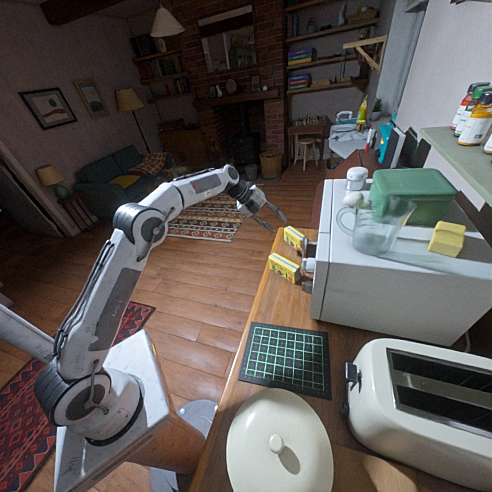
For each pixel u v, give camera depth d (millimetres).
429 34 1096
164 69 3925
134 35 3786
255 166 3723
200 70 3434
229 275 2141
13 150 2522
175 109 4402
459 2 842
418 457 359
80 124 3165
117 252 461
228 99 3435
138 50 3827
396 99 2277
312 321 673
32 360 1733
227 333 1668
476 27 717
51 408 411
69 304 2159
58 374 450
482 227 592
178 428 810
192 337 1686
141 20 3613
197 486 438
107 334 463
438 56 969
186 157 4563
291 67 3213
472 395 337
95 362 454
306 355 596
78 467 508
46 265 2752
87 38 3132
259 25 2880
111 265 457
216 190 654
